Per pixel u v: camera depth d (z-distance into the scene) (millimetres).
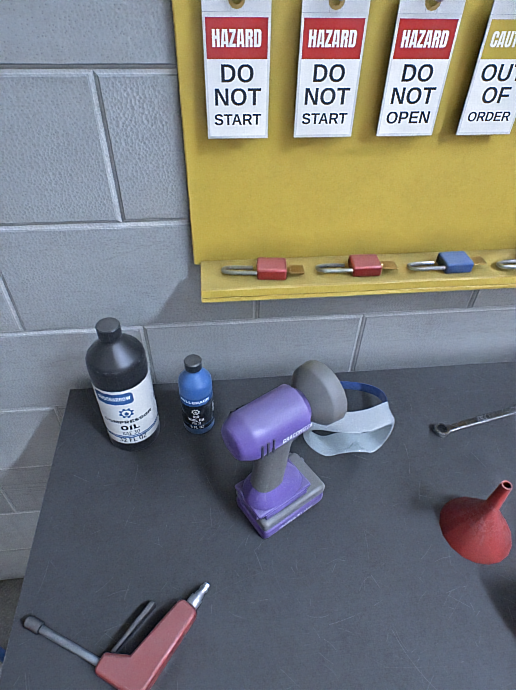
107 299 791
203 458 780
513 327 944
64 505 715
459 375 932
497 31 553
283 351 920
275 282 707
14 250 711
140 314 820
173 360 906
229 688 553
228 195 675
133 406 712
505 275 710
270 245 739
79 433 811
